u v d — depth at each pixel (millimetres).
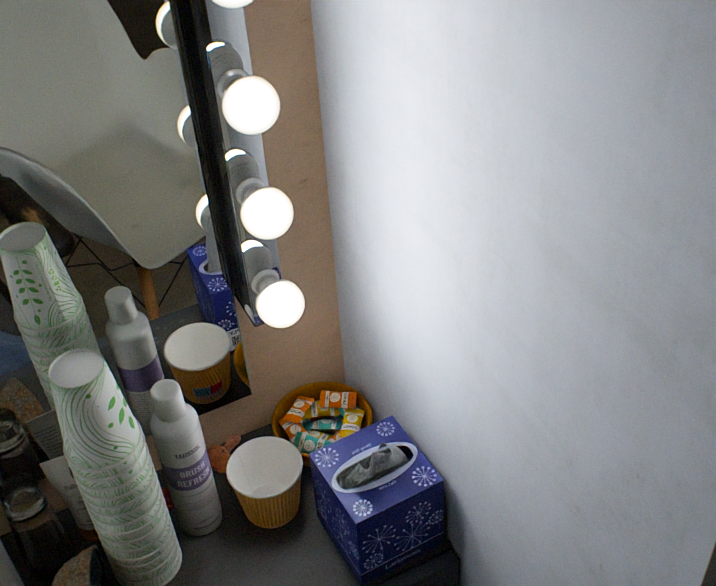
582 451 761
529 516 903
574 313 697
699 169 523
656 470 672
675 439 637
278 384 1256
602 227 626
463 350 906
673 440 639
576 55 587
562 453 794
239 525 1174
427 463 1075
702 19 482
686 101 514
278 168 1048
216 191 1021
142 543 1057
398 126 860
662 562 709
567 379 742
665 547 697
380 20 817
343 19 887
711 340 566
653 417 651
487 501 988
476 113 724
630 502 721
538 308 744
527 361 793
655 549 712
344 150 1005
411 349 1034
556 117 630
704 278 552
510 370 829
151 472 1029
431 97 782
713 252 537
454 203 813
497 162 721
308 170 1069
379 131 903
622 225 606
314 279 1173
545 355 761
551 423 793
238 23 852
